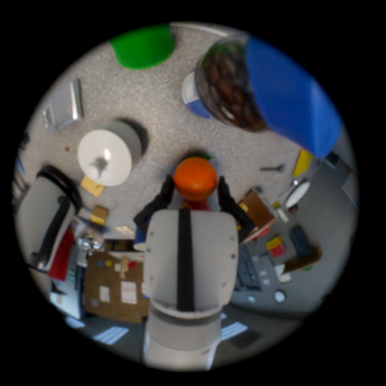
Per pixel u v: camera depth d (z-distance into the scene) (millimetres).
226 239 89
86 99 63
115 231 337
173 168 198
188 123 140
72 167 130
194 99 75
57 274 88
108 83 62
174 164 192
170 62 62
